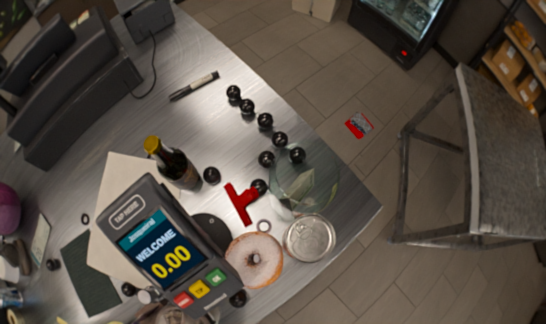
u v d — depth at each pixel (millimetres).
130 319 374
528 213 530
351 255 1263
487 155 633
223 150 511
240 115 540
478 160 630
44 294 361
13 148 521
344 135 1526
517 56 906
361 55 1781
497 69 1126
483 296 1033
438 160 1458
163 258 222
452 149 1380
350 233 447
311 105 1605
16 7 797
